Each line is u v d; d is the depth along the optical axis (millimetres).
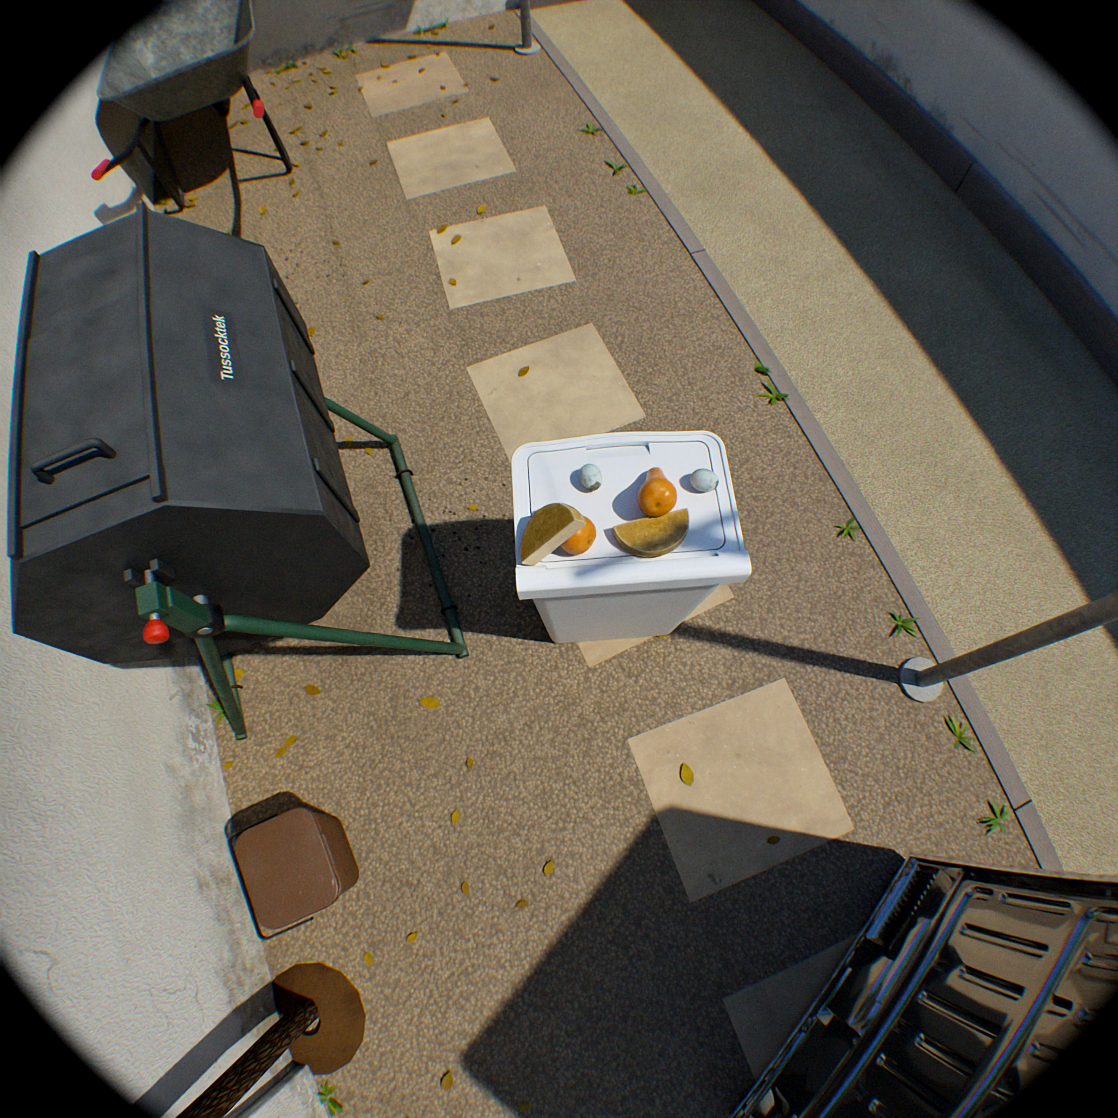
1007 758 1447
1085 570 1629
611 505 1087
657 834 1407
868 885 1357
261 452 819
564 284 2007
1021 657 1542
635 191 2170
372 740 1488
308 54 2566
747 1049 1236
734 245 2068
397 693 1529
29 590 713
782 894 1355
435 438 1796
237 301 925
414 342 1925
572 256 2054
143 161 2206
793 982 1285
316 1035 1231
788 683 1531
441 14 2625
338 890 1187
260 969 1267
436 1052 1240
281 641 1578
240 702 1509
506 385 1860
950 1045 809
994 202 2048
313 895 1181
